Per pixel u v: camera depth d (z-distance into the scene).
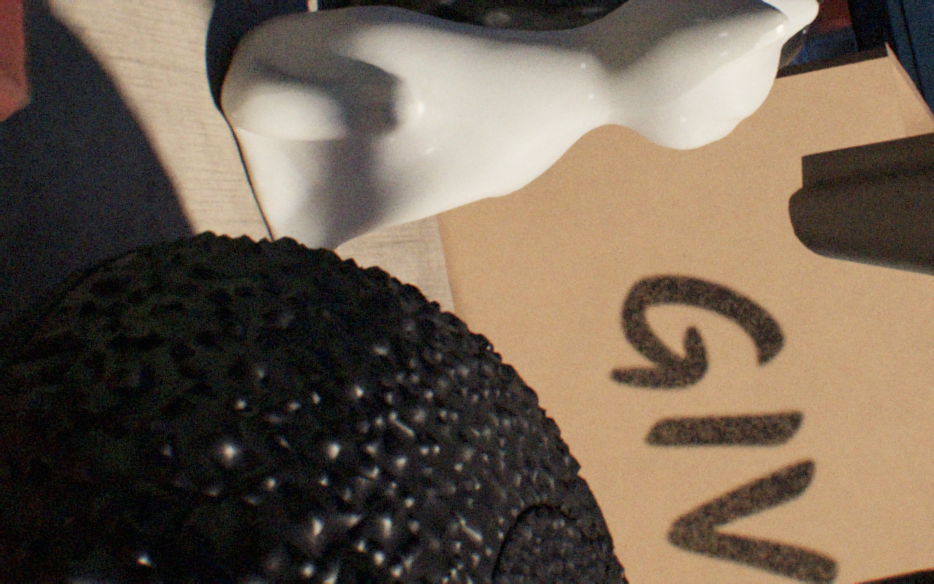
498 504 0.229
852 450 0.475
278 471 0.199
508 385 0.254
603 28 0.379
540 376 0.493
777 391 0.480
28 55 0.198
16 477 0.191
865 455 0.475
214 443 0.197
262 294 0.225
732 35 0.361
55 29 0.320
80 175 0.317
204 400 0.203
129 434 0.196
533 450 0.251
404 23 0.383
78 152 0.318
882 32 1.743
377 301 0.240
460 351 0.246
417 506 0.209
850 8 1.771
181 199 0.353
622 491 0.485
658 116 0.373
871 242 0.060
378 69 0.376
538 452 0.253
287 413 0.205
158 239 0.340
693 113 0.370
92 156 0.323
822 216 0.062
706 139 0.378
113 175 0.329
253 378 0.208
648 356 0.487
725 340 0.483
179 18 0.371
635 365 0.488
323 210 0.387
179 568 0.186
